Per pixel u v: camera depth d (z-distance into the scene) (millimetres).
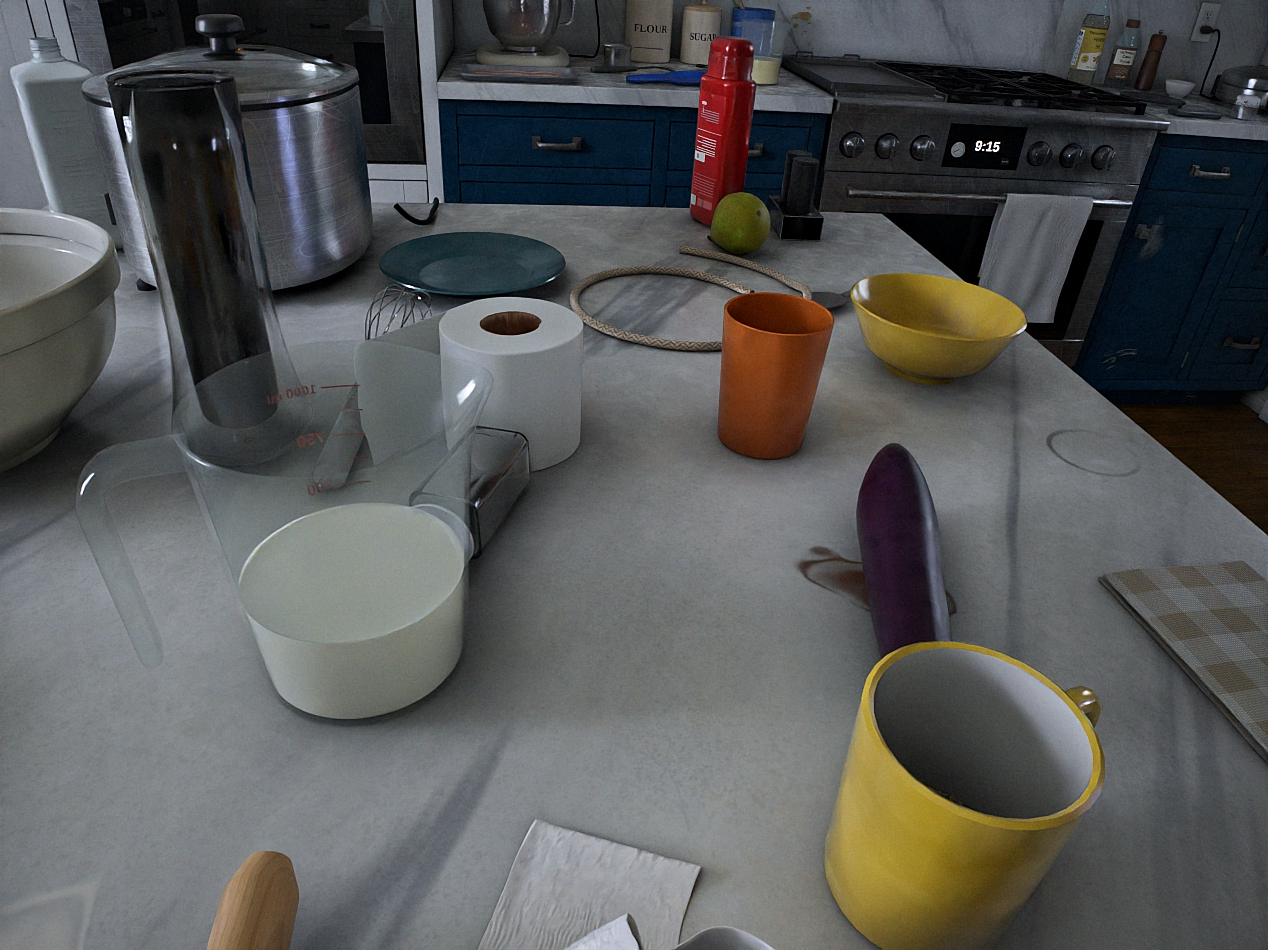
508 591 472
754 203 946
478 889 325
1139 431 674
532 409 547
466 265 891
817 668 435
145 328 733
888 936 304
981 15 2550
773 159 2135
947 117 2099
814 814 362
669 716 403
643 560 501
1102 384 2640
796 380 567
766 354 555
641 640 445
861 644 452
